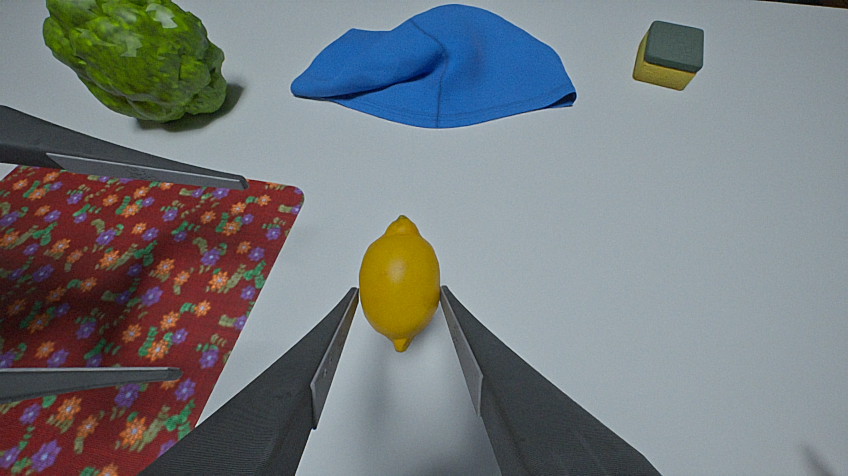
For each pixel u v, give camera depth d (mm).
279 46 429
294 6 485
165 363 221
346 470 190
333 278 254
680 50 356
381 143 331
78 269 260
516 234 273
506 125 343
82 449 196
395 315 143
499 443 72
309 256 264
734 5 468
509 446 65
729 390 209
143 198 297
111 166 153
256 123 350
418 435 199
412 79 371
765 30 432
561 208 286
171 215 286
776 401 206
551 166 312
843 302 238
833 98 358
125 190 302
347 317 132
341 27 452
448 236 272
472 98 358
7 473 191
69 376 110
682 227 274
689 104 356
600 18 455
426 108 347
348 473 189
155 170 157
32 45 439
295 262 262
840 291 243
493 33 389
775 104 354
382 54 346
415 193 297
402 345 157
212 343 228
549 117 348
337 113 357
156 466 55
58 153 146
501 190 297
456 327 121
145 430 201
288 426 66
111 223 283
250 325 236
